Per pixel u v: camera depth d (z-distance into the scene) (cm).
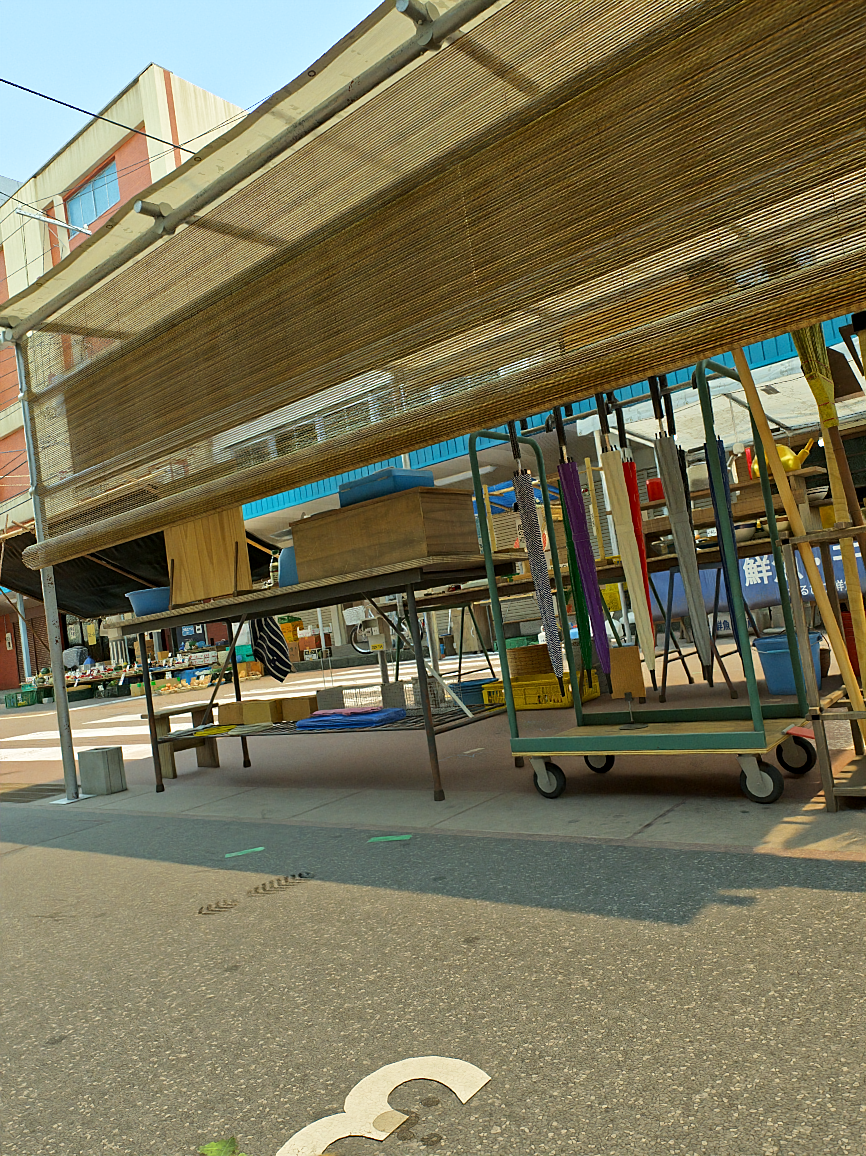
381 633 506.1
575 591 246.4
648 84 177.6
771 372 674.4
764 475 221.2
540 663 474.8
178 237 305.8
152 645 1805.4
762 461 221.4
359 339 233.1
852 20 162.0
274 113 239.4
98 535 305.1
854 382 217.2
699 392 193.4
